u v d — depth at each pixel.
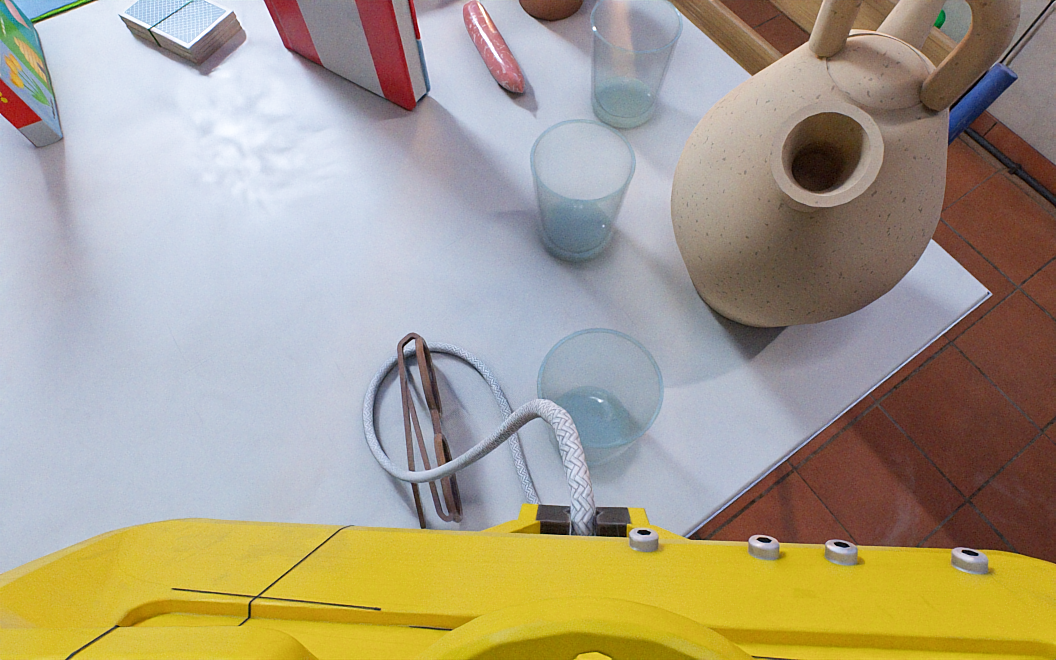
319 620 0.095
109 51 0.578
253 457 0.420
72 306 0.466
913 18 0.331
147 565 0.107
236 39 0.586
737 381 0.448
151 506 0.405
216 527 0.126
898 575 0.110
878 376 0.451
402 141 0.536
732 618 0.094
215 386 0.441
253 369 0.446
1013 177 1.461
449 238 0.495
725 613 0.096
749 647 0.090
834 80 0.299
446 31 0.594
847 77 0.295
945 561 0.117
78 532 0.398
